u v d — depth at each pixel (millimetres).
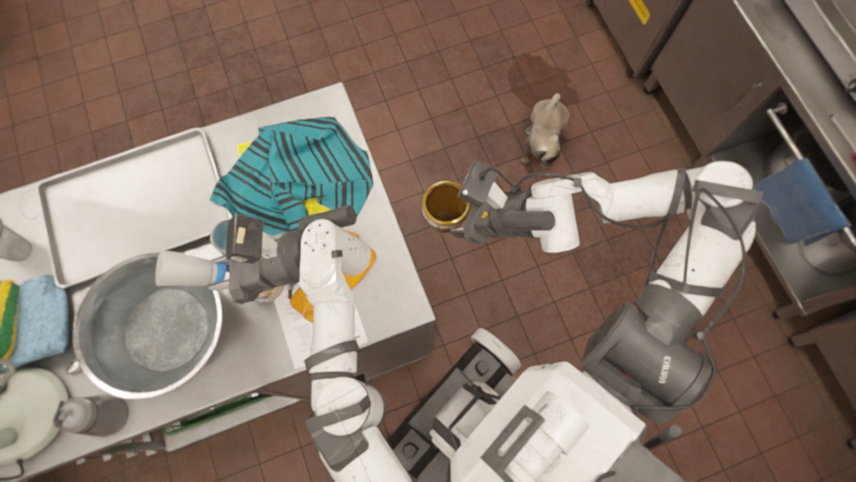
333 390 799
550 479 759
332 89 1443
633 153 2361
